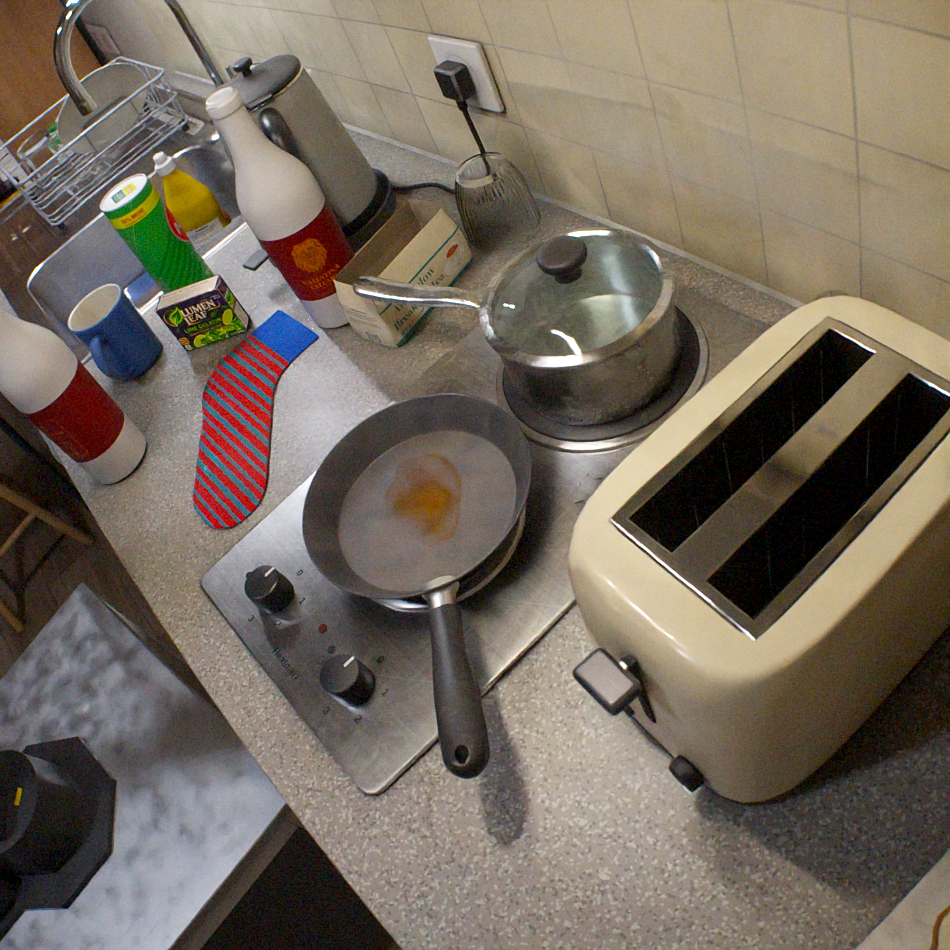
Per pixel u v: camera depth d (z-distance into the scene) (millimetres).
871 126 541
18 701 988
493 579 676
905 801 484
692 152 712
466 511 707
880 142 545
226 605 744
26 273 1310
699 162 715
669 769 509
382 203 1027
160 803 842
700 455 463
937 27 442
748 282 784
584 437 721
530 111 851
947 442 414
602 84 733
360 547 719
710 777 491
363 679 637
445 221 877
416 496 732
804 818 500
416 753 607
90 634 1017
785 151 625
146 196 933
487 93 867
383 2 893
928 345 453
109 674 969
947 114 483
